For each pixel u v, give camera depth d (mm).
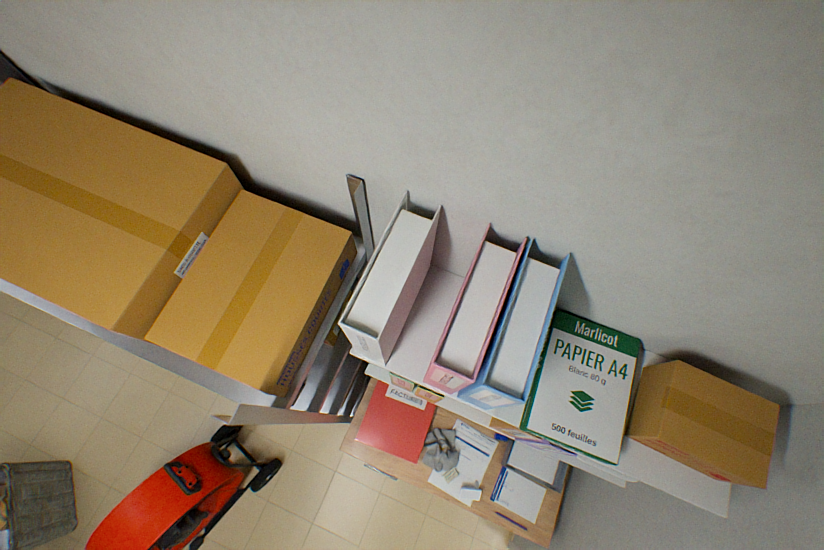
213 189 883
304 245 915
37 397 2530
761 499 914
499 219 733
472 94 504
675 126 432
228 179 918
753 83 364
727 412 814
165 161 893
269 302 867
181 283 879
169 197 861
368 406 1759
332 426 2501
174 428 2481
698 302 713
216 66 667
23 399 2524
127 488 2363
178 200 859
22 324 2688
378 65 523
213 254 904
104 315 770
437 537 2305
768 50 337
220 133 877
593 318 951
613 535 1387
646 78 399
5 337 2656
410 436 1719
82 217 841
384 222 944
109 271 801
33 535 2007
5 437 2447
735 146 424
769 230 506
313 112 672
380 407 1758
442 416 1824
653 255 645
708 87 383
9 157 889
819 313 608
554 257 775
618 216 596
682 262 632
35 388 2548
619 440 865
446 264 1018
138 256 813
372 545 2285
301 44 545
